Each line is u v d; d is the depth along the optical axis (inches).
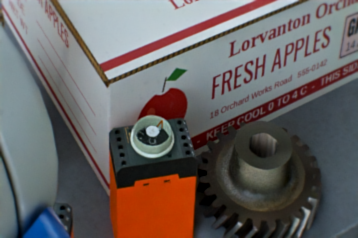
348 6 38.89
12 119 11.26
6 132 11.17
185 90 35.75
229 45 35.89
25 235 11.56
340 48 39.99
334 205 36.56
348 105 40.56
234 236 35.30
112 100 33.80
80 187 36.65
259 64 37.47
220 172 36.13
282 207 34.98
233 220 34.95
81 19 35.37
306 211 34.95
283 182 35.26
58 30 36.82
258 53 37.10
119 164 32.21
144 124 33.29
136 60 33.94
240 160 34.94
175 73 34.97
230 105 37.72
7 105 11.24
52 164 11.97
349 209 36.45
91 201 36.18
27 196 11.61
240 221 34.41
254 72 37.55
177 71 34.98
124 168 32.11
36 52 40.35
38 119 11.62
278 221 34.61
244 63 36.92
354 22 39.65
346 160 38.27
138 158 32.39
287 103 39.82
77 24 35.16
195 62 35.29
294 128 39.43
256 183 34.92
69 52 36.27
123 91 33.89
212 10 36.13
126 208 33.19
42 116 11.69
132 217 33.51
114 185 33.23
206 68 35.80
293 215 34.72
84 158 37.73
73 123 38.13
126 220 33.53
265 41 36.98
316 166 36.74
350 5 38.94
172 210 33.81
